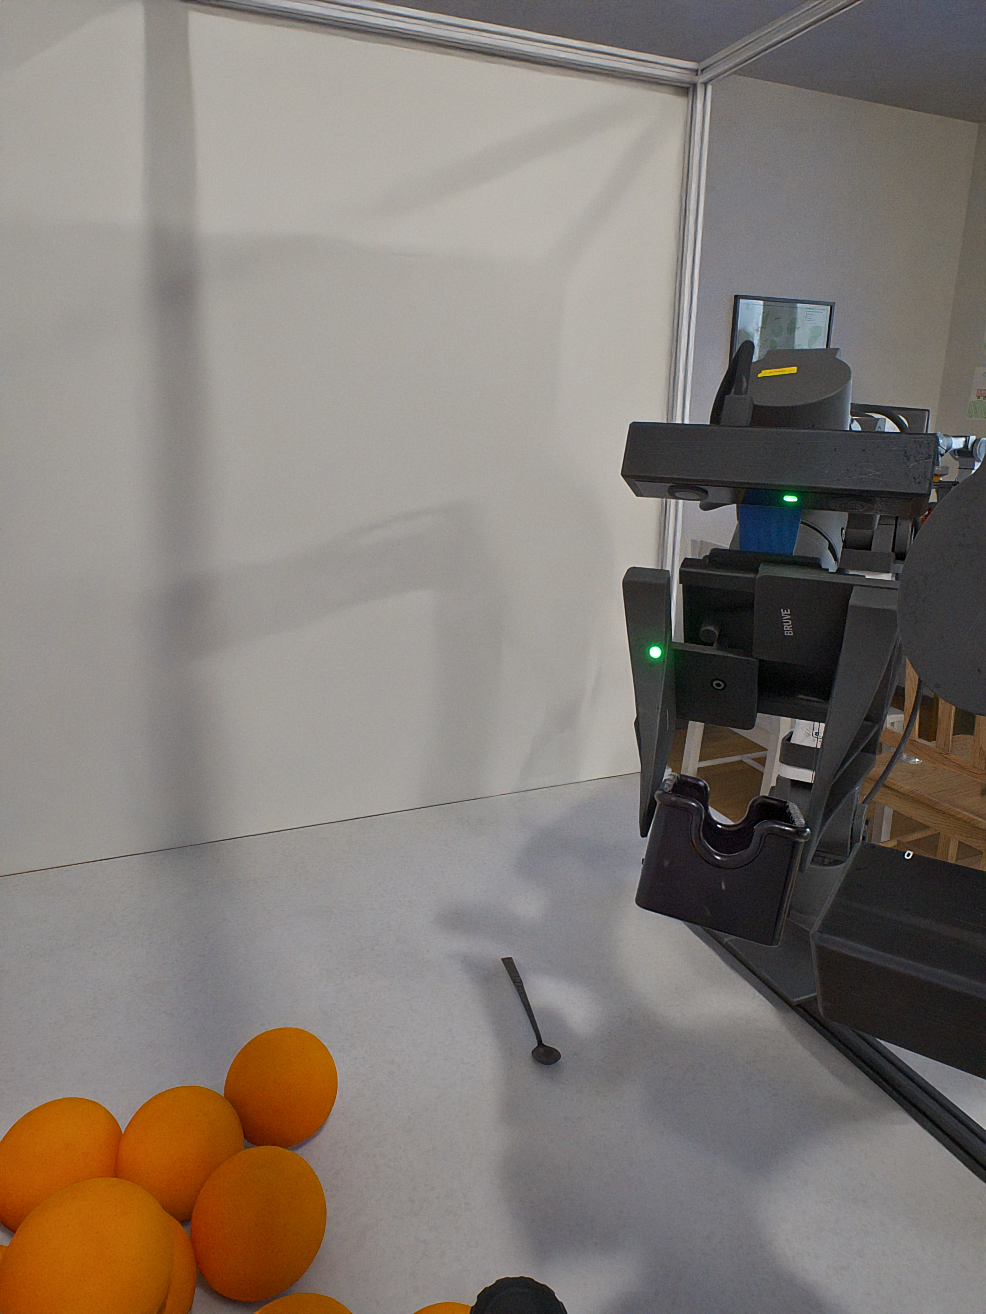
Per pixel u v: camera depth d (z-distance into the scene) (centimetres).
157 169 83.3
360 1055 69.0
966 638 18.9
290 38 84.7
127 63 80.3
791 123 317.6
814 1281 51.5
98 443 87.3
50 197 80.6
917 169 344.9
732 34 271.8
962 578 19.2
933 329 368.8
